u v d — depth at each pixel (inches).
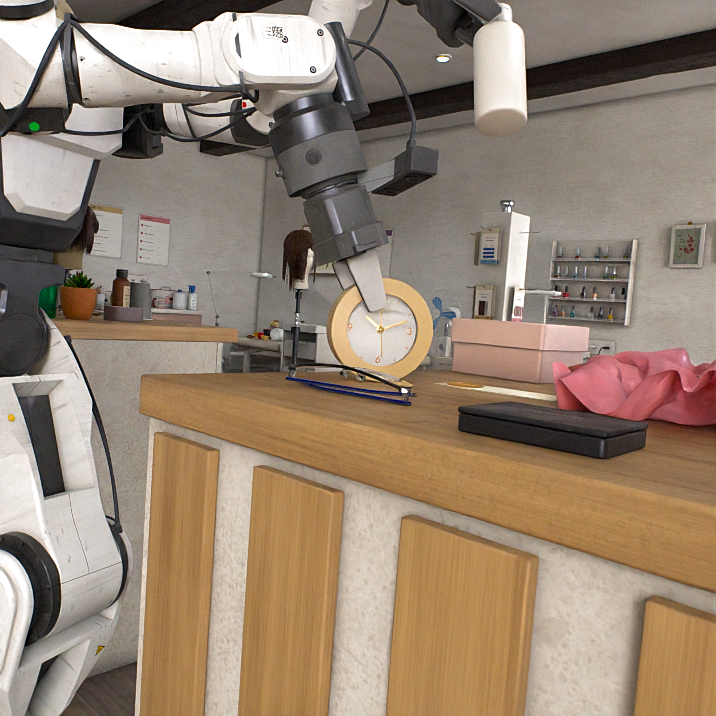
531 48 140.29
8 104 24.55
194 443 23.35
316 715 18.74
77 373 38.73
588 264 172.58
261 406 20.42
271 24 25.14
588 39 133.85
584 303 173.31
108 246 222.03
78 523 35.46
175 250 239.64
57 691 38.66
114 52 24.05
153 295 224.46
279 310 257.71
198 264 246.77
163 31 25.22
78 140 35.80
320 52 25.84
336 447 18.19
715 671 11.70
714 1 114.91
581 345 35.53
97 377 66.08
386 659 17.58
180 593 23.53
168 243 237.21
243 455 21.83
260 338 228.60
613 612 13.44
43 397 37.83
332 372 31.89
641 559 12.59
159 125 42.62
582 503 13.39
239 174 255.42
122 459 68.79
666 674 12.27
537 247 182.79
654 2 116.84
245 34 24.83
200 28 25.32
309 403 20.94
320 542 18.62
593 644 13.72
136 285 83.12
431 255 207.60
